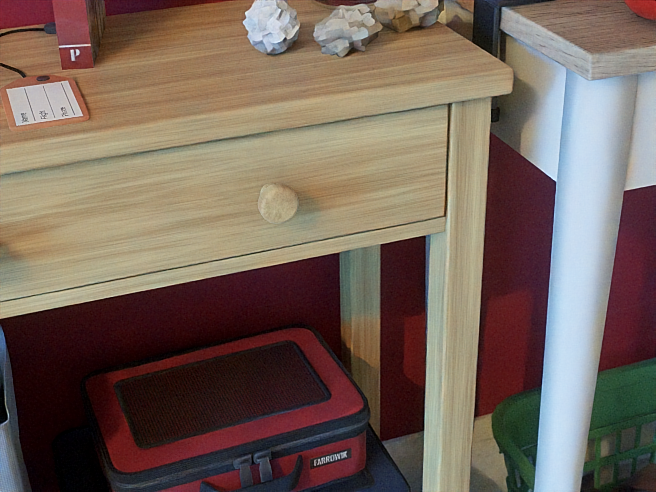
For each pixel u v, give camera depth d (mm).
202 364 1113
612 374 1373
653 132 872
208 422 1032
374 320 1202
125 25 949
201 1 1031
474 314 944
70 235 776
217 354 1136
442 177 866
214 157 788
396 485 1070
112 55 877
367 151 831
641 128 866
